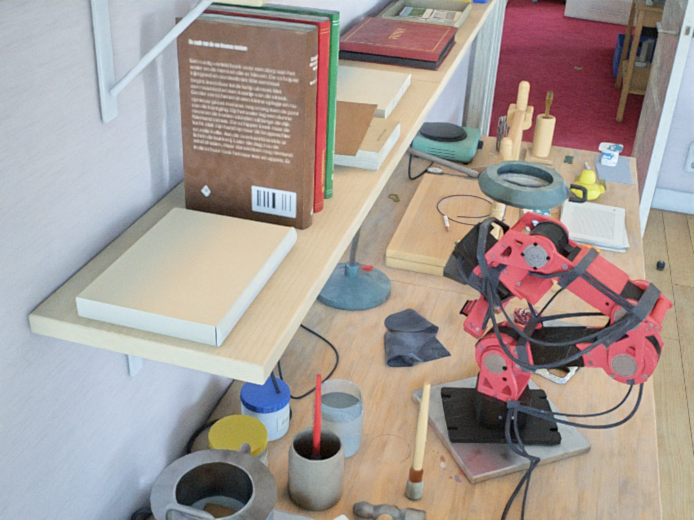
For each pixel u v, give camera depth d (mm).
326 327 1556
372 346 1508
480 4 2118
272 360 749
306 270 877
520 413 1270
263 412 1237
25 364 797
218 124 924
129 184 938
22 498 831
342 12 1676
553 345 1078
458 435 1268
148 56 810
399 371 1445
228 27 865
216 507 1004
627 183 2229
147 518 1124
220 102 910
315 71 877
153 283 799
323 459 1199
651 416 1364
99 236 893
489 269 1180
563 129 5098
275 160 925
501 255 1156
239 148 930
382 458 1250
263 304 815
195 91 912
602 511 1172
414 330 1547
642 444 1302
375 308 1622
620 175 2276
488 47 3997
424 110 1358
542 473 1236
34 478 847
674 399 2770
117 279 802
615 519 1159
